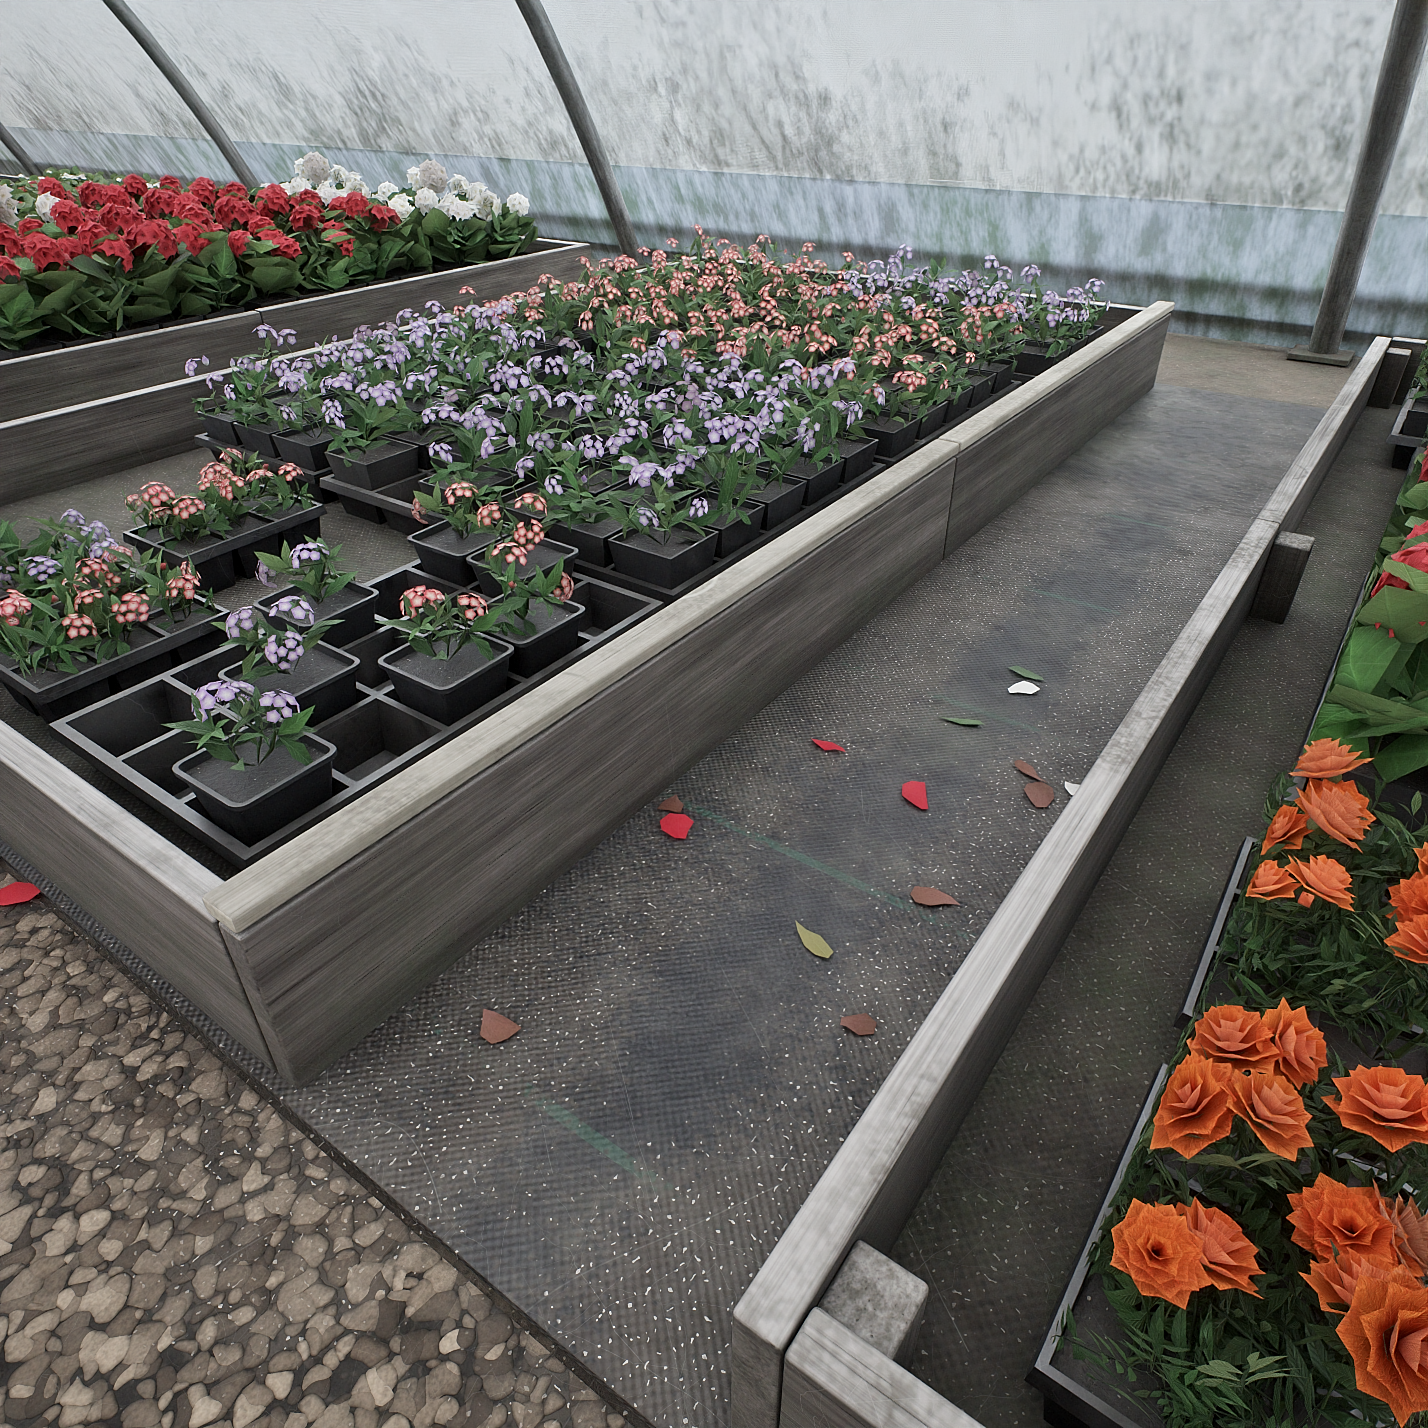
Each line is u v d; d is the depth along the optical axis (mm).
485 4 2660
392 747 889
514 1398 506
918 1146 487
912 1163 489
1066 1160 563
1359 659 687
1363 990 528
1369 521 1319
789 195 2678
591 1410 502
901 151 2388
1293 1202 416
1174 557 1325
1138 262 2298
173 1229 581
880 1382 377
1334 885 528
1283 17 1753
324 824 628
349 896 631
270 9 3138
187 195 2135
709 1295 542
